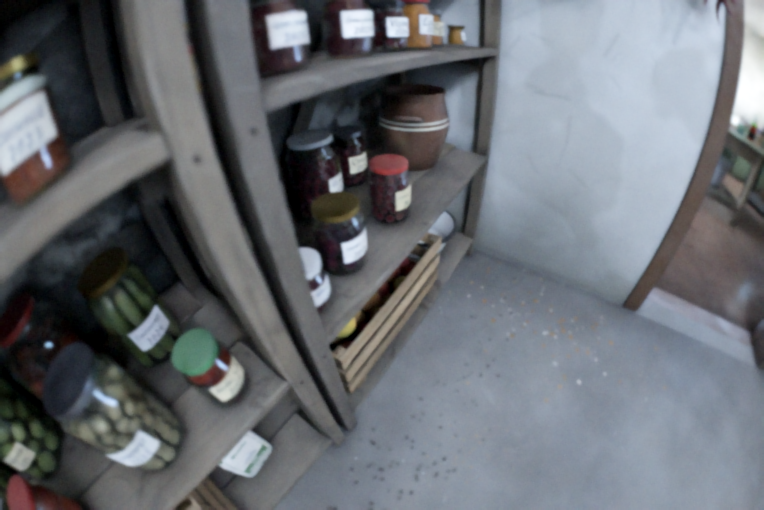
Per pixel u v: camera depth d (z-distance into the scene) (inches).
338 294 20.57
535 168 36.31
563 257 40.79
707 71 14.19
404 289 29.79
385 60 13.32
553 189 36.28
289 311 14.52
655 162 24.92
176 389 14.77
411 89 33.12
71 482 7.83
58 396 6.46
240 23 6.72
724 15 8.05
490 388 31.40
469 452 25.89
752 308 28.09
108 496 8.30
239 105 8.05
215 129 8.92
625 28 18.78
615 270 35.88
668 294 37.21
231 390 13.32
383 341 30.60
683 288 37.41
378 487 23.87
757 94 51.02
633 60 20.42
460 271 46.44
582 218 35.64
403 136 30.13
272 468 22.35
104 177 5.37
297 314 14.36
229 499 19.37
